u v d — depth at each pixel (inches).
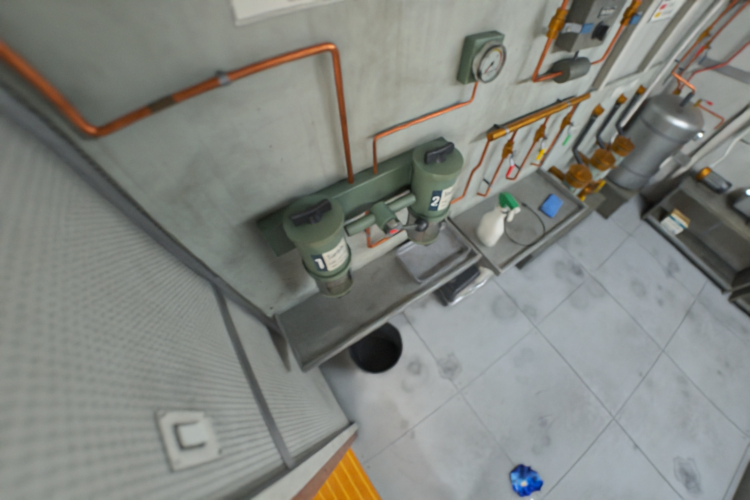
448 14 16.13
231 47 11.32
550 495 46.52
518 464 49.71
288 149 17.65
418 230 25.36
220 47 11.05
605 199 75.69
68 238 8.83
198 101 12.24
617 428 52.18
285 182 19.62
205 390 13.41
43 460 4.87
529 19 19.98
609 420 53.12
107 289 9.92
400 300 35.86
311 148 18.68
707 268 69.46
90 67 8.62
